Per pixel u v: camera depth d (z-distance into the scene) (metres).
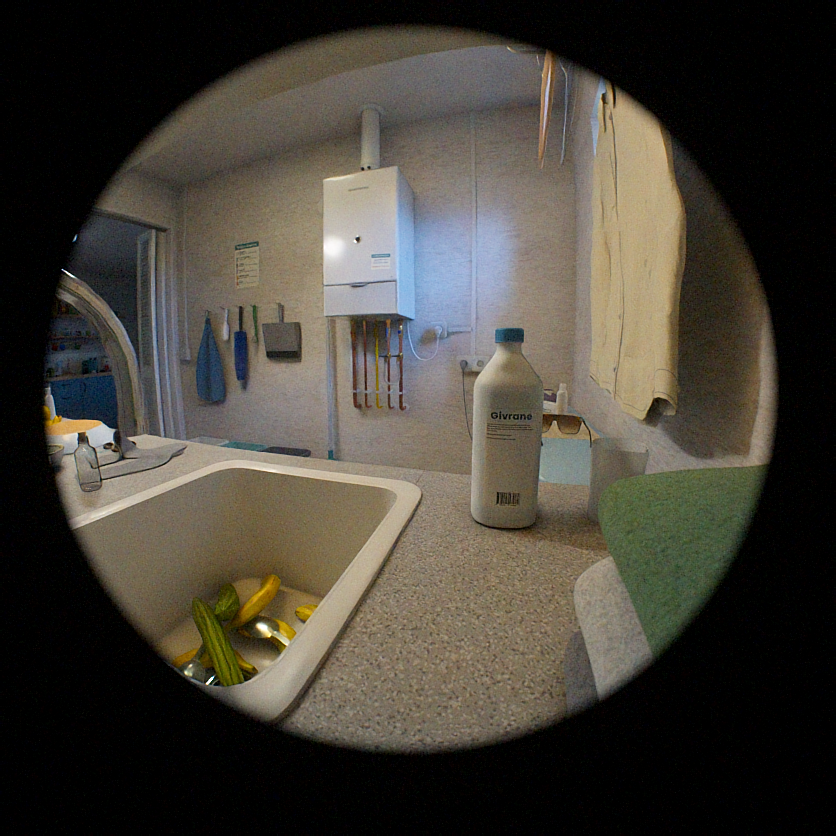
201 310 2.188
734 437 0.390
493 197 1.563
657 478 0.168
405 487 0.502
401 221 1.476
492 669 0.201
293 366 2.011
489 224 1.586
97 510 0.377
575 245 1.483
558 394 1.042
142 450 0.666
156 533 0.446
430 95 1.414
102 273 4.146
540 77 1.227
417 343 1.765
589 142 1.114
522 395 0.368
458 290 1.669
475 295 1.636
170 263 2.175
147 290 2.208
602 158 0.637
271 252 1.967
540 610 0.256
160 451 0.654
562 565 0.315
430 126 1.603
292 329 1.907
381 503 0.512
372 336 1.836
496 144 1.523
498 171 1.539
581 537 0.364
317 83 1.299
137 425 0.264
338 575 0.545
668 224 0.361
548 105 0.523
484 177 1.562
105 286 4.224
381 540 0.358
